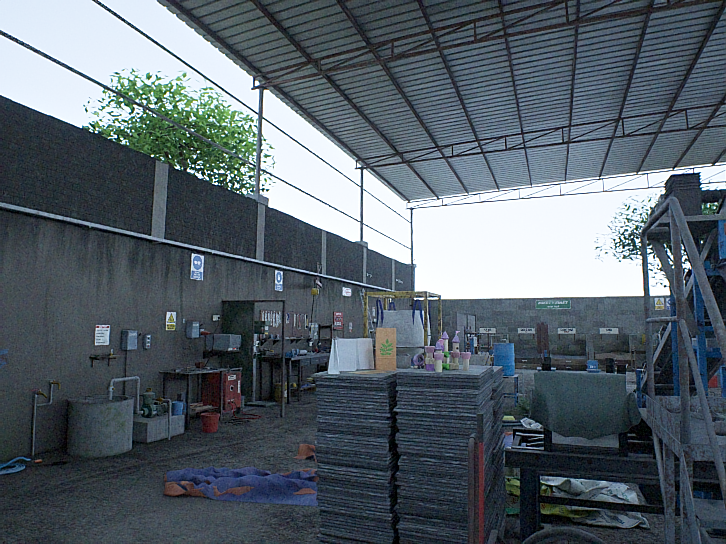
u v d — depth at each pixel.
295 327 10.944
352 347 3.128
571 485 3.766
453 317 11.729
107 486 4.331
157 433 6.140
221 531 3.454
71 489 4.204
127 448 5.569
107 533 3.338
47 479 4.441
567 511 3.667
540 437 3.249
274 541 3.312
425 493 2.541
